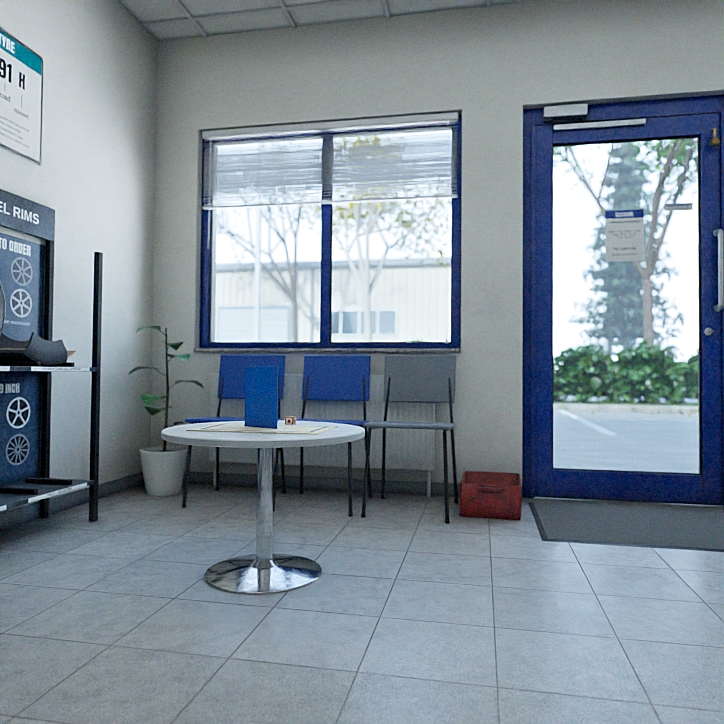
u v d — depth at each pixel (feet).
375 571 7.159
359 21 12.128
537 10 11.447
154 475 11.251
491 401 11.420
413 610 5.998
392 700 4.353
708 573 7.192
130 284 12.031
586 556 7.818
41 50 9.579
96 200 10.960
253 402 7.149
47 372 9.598
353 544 8.268
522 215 11.400
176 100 12.875
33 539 8.375
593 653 5.111
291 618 5.779
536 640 5.350
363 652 5.092
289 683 4.577
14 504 7.767
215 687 4.510
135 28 12.171
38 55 9.456
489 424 11.416
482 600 6.277
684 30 10.927
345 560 7.566
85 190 10.655
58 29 9.961
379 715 4.161
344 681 4.613
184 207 12.771
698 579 6.978
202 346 12.818
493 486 9.775
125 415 11.878
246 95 12.563
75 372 10.410
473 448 11.462
